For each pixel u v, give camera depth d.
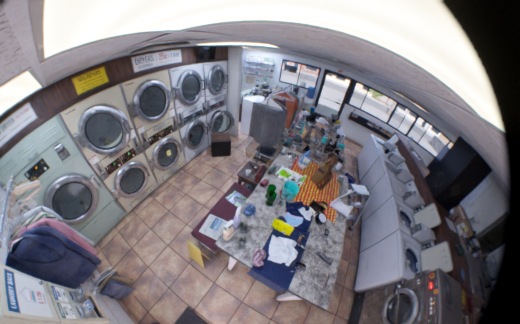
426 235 0.901
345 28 0.178
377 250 1.452
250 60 4.468
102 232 2.047
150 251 2.039
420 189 1.339
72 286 0.768
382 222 1.593
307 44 0.607
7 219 0.549
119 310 1.309
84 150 1.383
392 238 1.247
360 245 1.934
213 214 1.969
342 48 0.377
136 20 0.216
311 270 1.059
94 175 1.633
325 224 1.331
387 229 1.418
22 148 0.721
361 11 0.084
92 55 0.465
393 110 2.673
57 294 0.499
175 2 0.163
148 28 0.325
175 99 2.204
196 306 1.590
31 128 0.743
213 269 1.907
